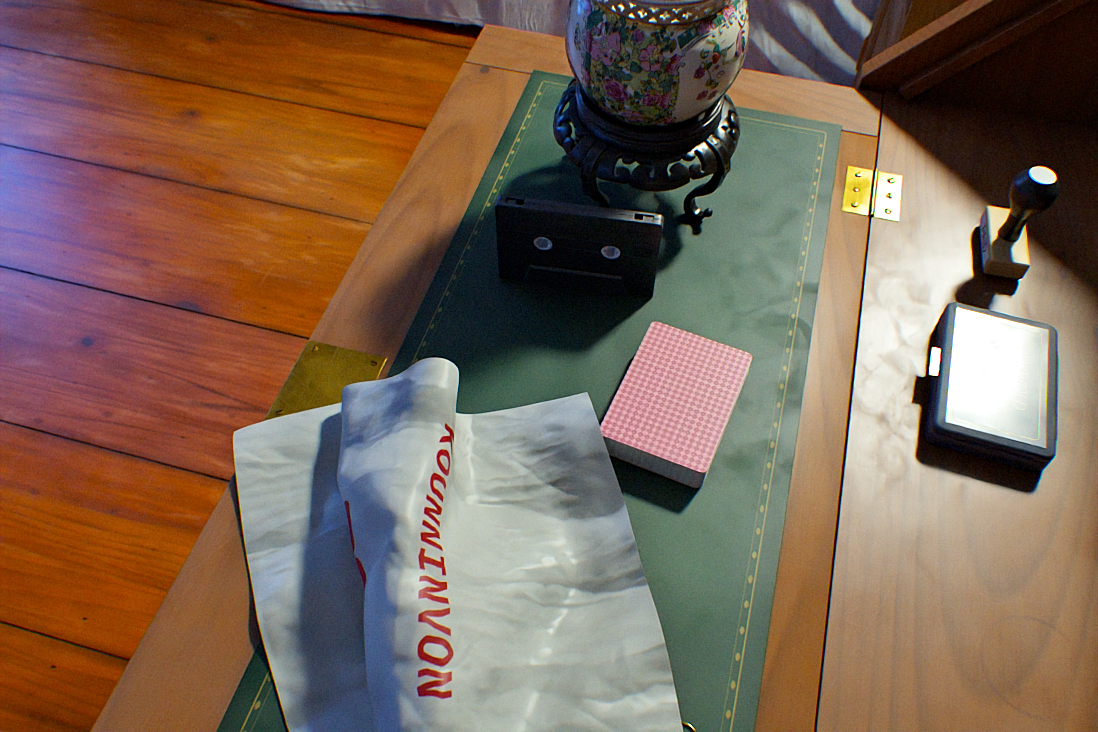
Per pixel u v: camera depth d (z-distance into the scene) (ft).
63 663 3.943
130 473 4.497
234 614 1.492
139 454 4.559
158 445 4.592
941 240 2.011
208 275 5.264
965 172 2.143
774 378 1.782
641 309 1.882
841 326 1.864
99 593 4.130
